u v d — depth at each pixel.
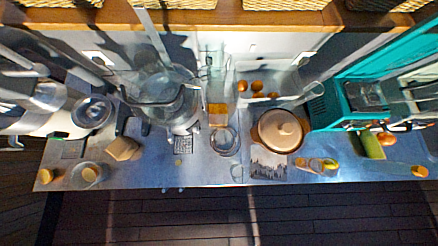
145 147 0.580
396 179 0.576
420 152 0.609
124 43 0.501
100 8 0.430
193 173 0.559
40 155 1.138
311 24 0.438
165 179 0.550
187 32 0.459
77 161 0.558
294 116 0.525
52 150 0.566
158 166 0.562
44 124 0.424
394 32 0.467
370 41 0.516
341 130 0.580
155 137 0.592
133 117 0.612
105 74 0.663
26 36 0.244
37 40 0.260
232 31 0.450
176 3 0.414
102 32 0.452
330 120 0.513
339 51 0.567
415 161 0.598
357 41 0.515
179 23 0.423
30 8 0.421
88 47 0.517
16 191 0.996
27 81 0.240
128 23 0.418
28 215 1.059
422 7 0.437
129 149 0.517
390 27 0.447
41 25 0.414
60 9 0.424
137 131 0.596
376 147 0.556
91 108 0.387
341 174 0.575
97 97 0.401
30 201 1.072
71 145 0.566
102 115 0.406
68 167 0.551
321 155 0.593
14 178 0.987
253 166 0.572
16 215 0.994
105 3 0.435
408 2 0.450
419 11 0.459
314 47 0.541
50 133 0.452
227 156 0.580
